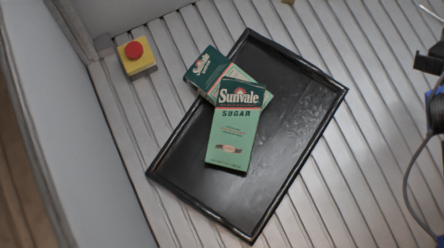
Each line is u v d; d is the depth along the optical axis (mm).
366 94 1167
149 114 1159
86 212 566
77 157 653
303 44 1202
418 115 1151
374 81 1176
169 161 1122
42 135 514
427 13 1226
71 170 584
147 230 1040
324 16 1223
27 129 320
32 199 283
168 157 1125
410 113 1153
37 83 589
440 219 1084
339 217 1102
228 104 1056
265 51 1191
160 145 1139
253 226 1081
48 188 309
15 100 309
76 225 495
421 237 1074
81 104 884
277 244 1077
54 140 560
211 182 1108
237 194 1101
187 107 1163
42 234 277
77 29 1036
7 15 556
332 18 1221
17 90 328
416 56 798
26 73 550
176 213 1097
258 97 1047
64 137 623
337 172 1118
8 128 295
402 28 1213
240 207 1093
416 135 1138
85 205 577
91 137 843
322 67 1186
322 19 1220
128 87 1178
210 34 1214
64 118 674
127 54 1115
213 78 1106
